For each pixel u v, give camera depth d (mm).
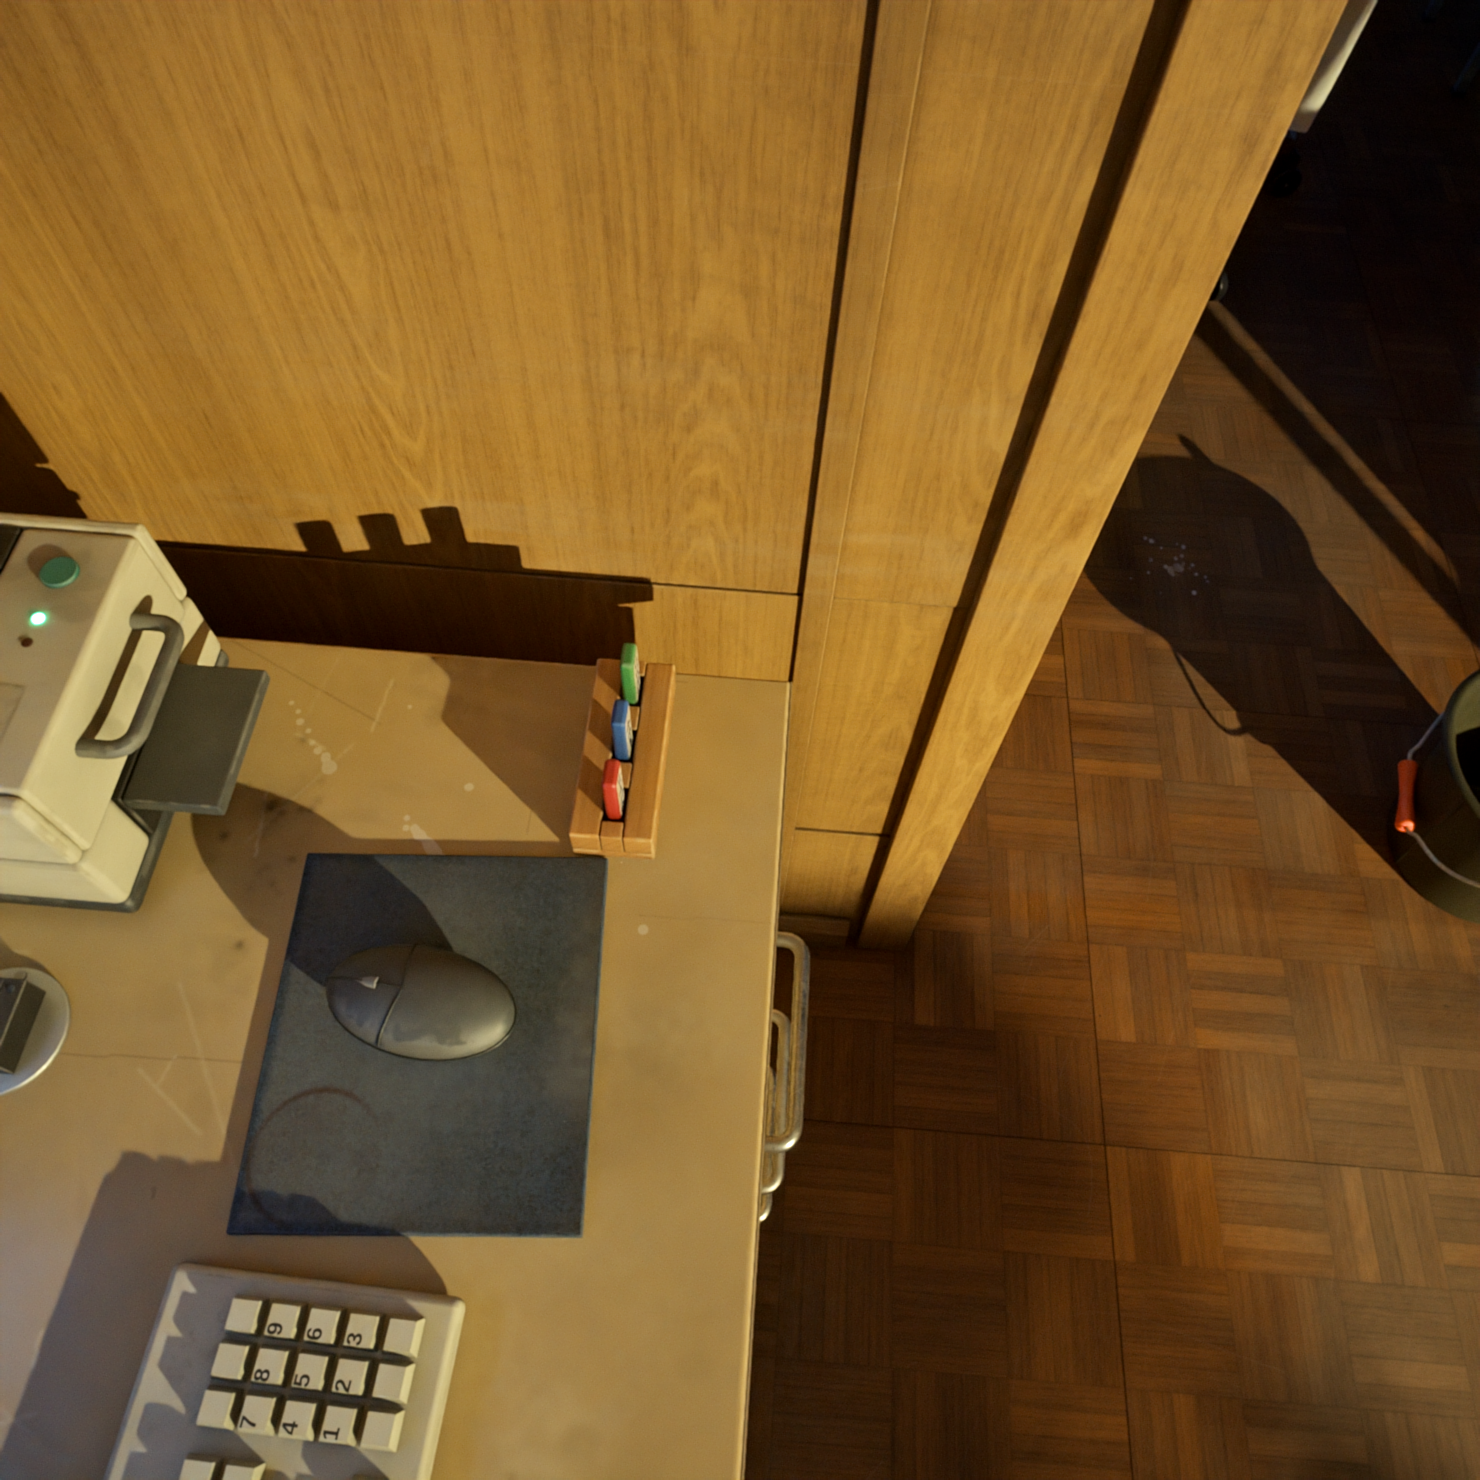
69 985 628
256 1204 571
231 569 851
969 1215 1280
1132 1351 1216
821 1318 1224
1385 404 1949
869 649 881
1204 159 505
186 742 632
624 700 651
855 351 623
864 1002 1400
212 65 516
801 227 565
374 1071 605
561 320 627
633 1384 539
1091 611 1711
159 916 650
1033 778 1564
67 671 567
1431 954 1450
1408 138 2343
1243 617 1712
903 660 890
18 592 590
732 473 722
